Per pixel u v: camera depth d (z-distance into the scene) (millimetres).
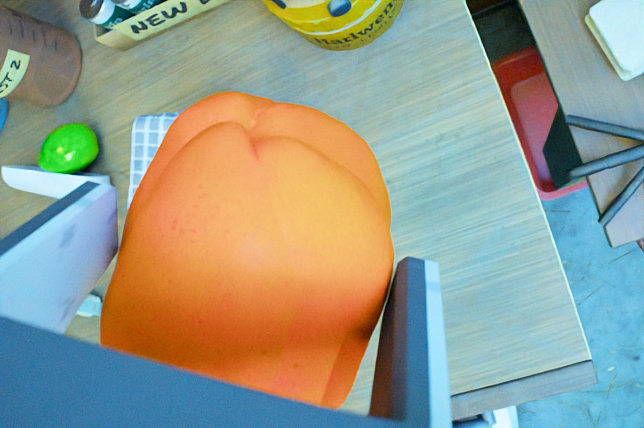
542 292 388
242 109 121
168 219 108
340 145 127
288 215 106
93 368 62
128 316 110
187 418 59
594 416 1151
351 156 128
